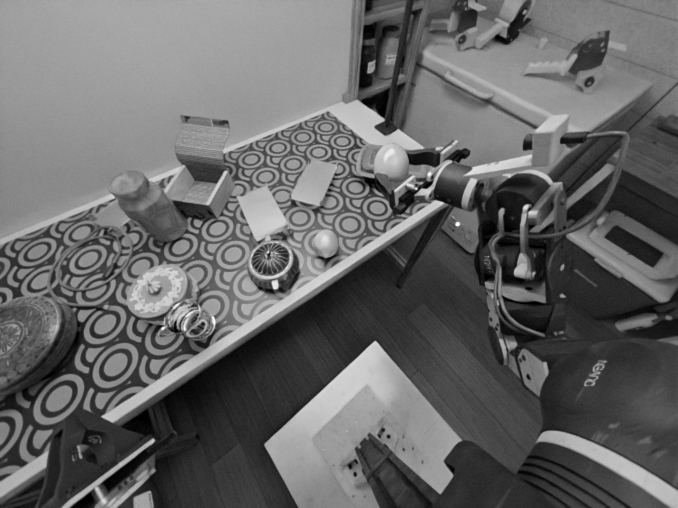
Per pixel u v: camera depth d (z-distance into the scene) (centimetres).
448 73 108.2
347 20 79.8
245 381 122.0
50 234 66.6
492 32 112.0
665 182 88.4
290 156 83.1
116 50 55.0
